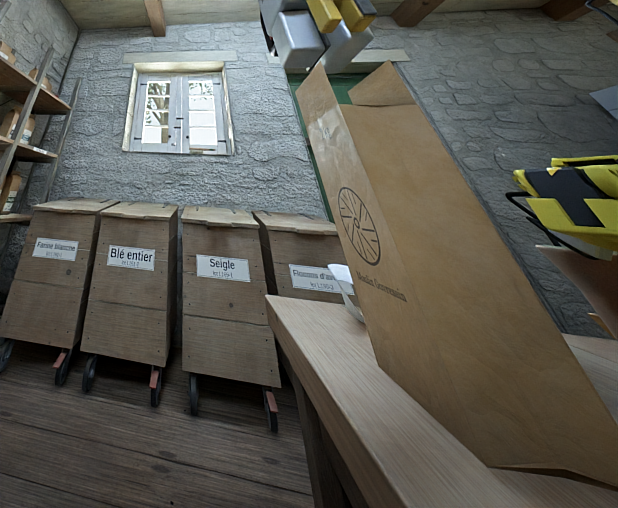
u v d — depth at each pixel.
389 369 0.253
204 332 1.130
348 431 0.198
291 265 1.223
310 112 0.408
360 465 0.184
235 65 2.659
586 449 0.166
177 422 0.986
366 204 0.278
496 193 1.718
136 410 1.028
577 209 0.200
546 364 0.187
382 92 0.369
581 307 1.372
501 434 0.173
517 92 2.085
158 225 1.402
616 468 0.160
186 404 1.079
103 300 1.249
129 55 2.954
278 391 1.196
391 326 0.247
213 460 0.850
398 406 0.214
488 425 0.176
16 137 1.563
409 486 0.150
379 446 0.175
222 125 2.531
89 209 1.517
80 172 2.224
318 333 0.334
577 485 0.158
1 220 1.424
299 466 0.851
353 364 0.270
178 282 1.688
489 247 0.228
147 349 1.124
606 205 0.188
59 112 2.257
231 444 0.912
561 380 0.182
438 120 2.042
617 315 0.263
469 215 0.243
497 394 0.183
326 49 0.420
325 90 0.357
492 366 0.191
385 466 0.162
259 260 1.252
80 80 2.443
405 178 0.271
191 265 1.277
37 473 0.772
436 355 0.200
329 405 0.228
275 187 1.929
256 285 1.199
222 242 1.316
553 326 0.196
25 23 2.289
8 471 0.772
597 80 2.041
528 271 1.480
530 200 0.219
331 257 1.217
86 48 3.146
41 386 1.122
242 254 1.275
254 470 0.827
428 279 0.222
